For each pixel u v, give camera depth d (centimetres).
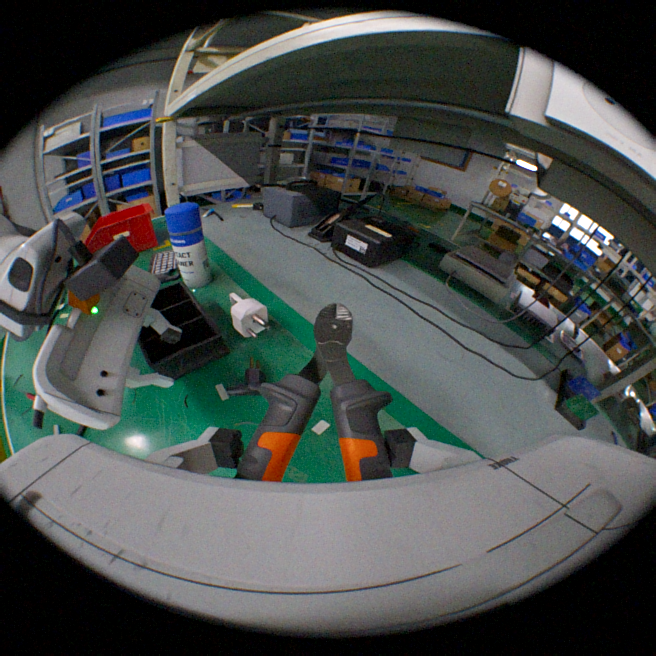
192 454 6.7
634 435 23.4
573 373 40.0
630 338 217.0
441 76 9.7
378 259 52.2
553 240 231.2
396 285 50.9
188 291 31.4
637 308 159.0
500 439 27.1
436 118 27.9
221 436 8.3
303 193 57.7
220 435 8.3
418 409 30.0
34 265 5.5
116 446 17.7
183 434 22.1
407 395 31.6
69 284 8.5
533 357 41.7
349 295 45.6
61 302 30.0
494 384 35.0
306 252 55.3
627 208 13.1
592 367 43.2
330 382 31.4
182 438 21.7
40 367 6.6
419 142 37.9
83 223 8.9
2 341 63.0
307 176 380.5
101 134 66.7
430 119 29.3
